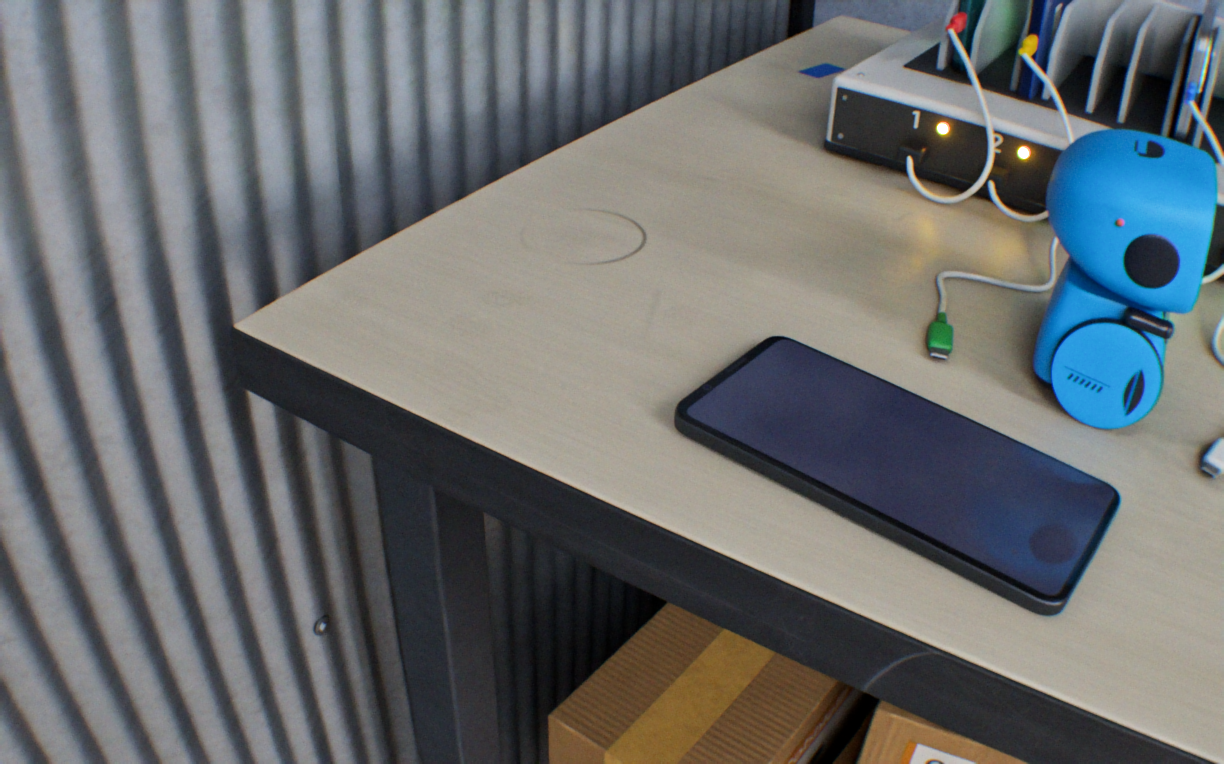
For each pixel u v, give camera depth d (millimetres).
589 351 442
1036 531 341
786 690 805
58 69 381
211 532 554
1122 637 310
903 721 672
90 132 410
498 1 612
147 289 463
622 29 729
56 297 426
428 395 414
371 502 674
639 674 818
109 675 519
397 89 566
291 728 685
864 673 332
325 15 494
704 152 626
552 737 795
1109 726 282
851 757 818
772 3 917
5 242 387
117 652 524
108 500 489
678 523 356
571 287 486
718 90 725
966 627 316
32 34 362
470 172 651
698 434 388
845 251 524
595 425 401
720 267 506
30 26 360
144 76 423
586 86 724
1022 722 302
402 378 424
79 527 475
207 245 488
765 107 699
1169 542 347
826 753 913
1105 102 600
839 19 917
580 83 711
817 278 500
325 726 722
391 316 463
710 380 409
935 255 525
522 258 509
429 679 610
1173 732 276
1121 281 366
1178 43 644
